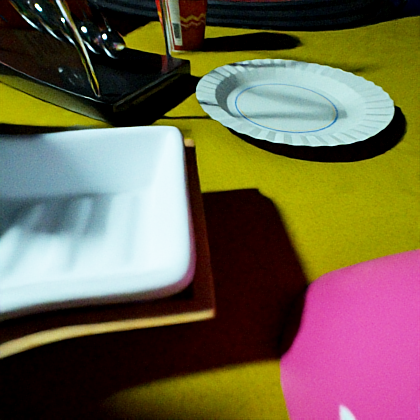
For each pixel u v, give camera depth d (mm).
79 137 113
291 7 548
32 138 112
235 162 178
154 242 101
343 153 186
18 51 249
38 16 235
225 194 156
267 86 263
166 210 92
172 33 324
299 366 84
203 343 100
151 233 107
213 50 347
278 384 91
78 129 206
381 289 67
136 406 87
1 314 63
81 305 71
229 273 120
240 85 261
